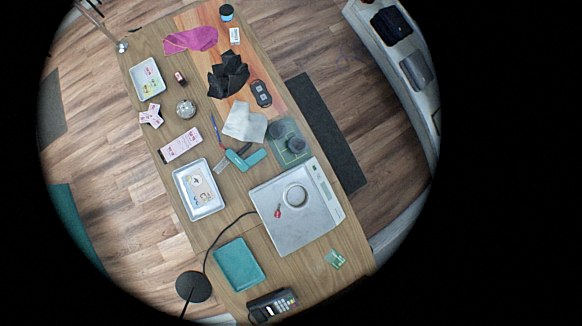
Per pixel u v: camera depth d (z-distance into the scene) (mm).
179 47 768
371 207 1470
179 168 661
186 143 680
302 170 619
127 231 1492
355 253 604
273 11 1835
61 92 1755
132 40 786
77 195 1555
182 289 1374
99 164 1605
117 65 1780
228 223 641
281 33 1785
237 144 691
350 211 634
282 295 554
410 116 1577
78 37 1875
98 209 1530
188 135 685
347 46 1745
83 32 1884
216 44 763
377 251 1227
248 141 691
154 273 1420
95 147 1635
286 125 694
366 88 1662
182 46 765
